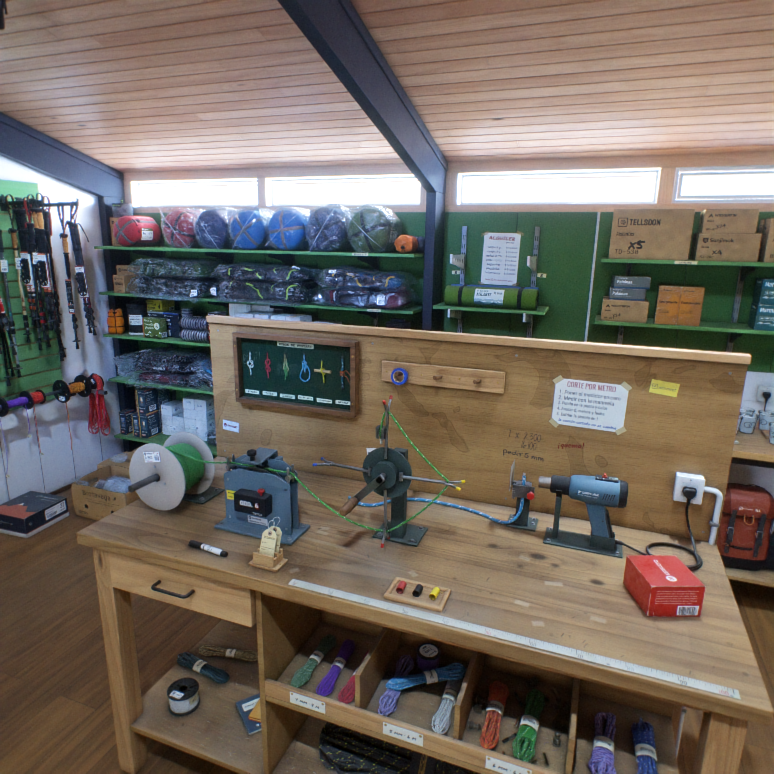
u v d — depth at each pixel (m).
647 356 1.662
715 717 1.174
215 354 2.232
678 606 1.374
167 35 2.371
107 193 4.107
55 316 3.645
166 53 2.513
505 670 1.742
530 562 1.605
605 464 1.787
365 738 1.776
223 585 1.581
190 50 2.468
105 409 4.079
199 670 2.116
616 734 1.530
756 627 2.742
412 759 1.693
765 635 2.687
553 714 1.592
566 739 1.512
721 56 2.113
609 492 1.614
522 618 1.366
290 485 1.719
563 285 3.278
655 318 2.915
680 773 1.980
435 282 3.404
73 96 3.042
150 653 2.510
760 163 2.825
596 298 3.233
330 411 2.060
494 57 2.274
